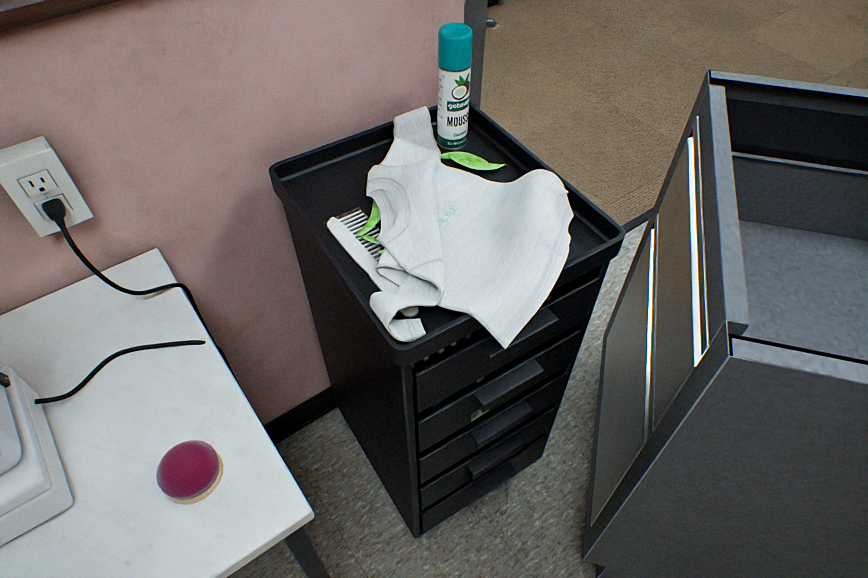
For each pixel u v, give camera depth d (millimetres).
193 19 748
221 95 835
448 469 1202
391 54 967
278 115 912
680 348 810
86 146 768
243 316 1155
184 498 650
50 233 772
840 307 988
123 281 882
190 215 931
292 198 863
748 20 3014
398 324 741
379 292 745
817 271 1041
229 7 765
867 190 1015
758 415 686
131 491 674
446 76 882
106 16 688
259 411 1398
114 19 695
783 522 867
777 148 1016
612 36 2915
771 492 811
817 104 988
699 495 873
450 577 1312
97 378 772
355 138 962
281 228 1067
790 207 1080
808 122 968
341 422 1561
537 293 747
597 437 1351
